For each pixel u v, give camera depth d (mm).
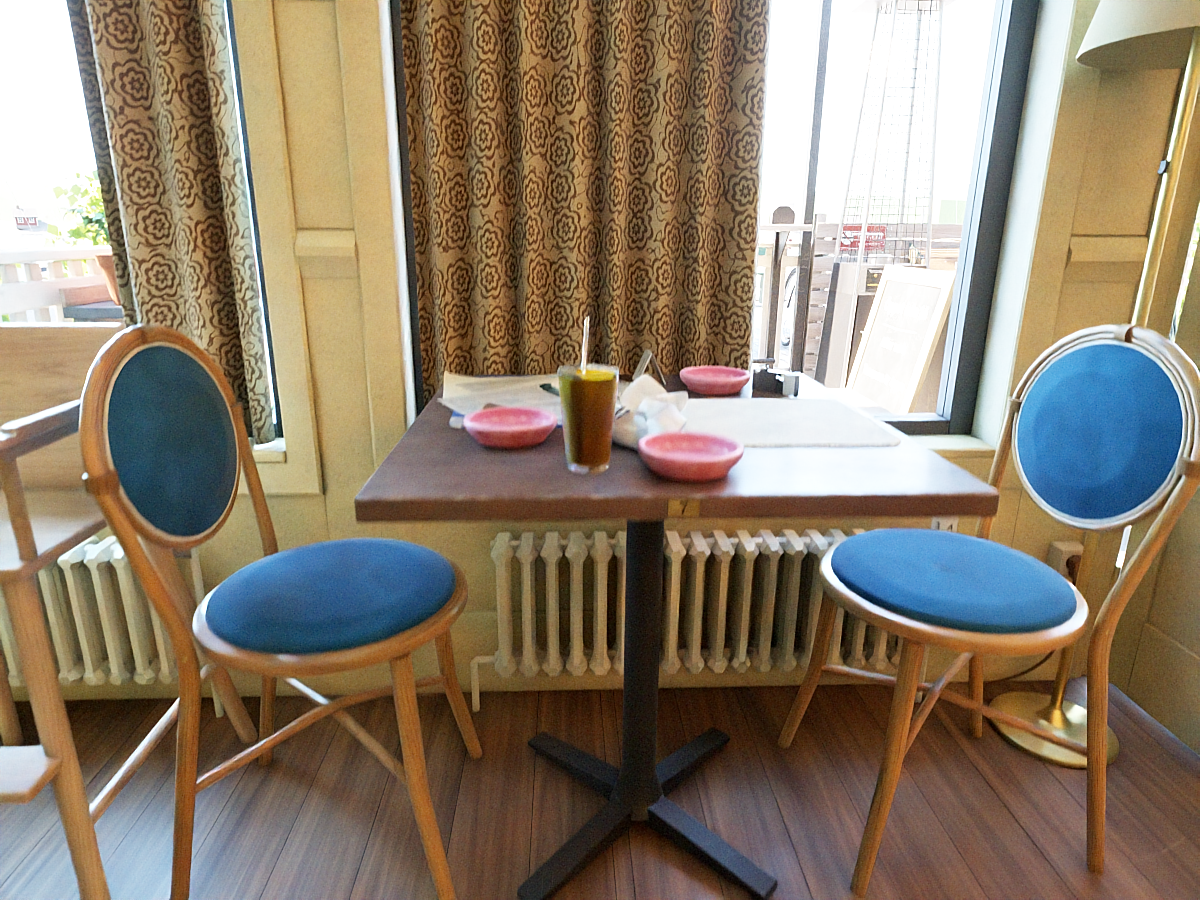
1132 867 1236
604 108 1430
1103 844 1208
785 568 1559
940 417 1705
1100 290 1502
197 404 1131
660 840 1283
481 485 818
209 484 1127
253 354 1494
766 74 1393
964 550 1285
